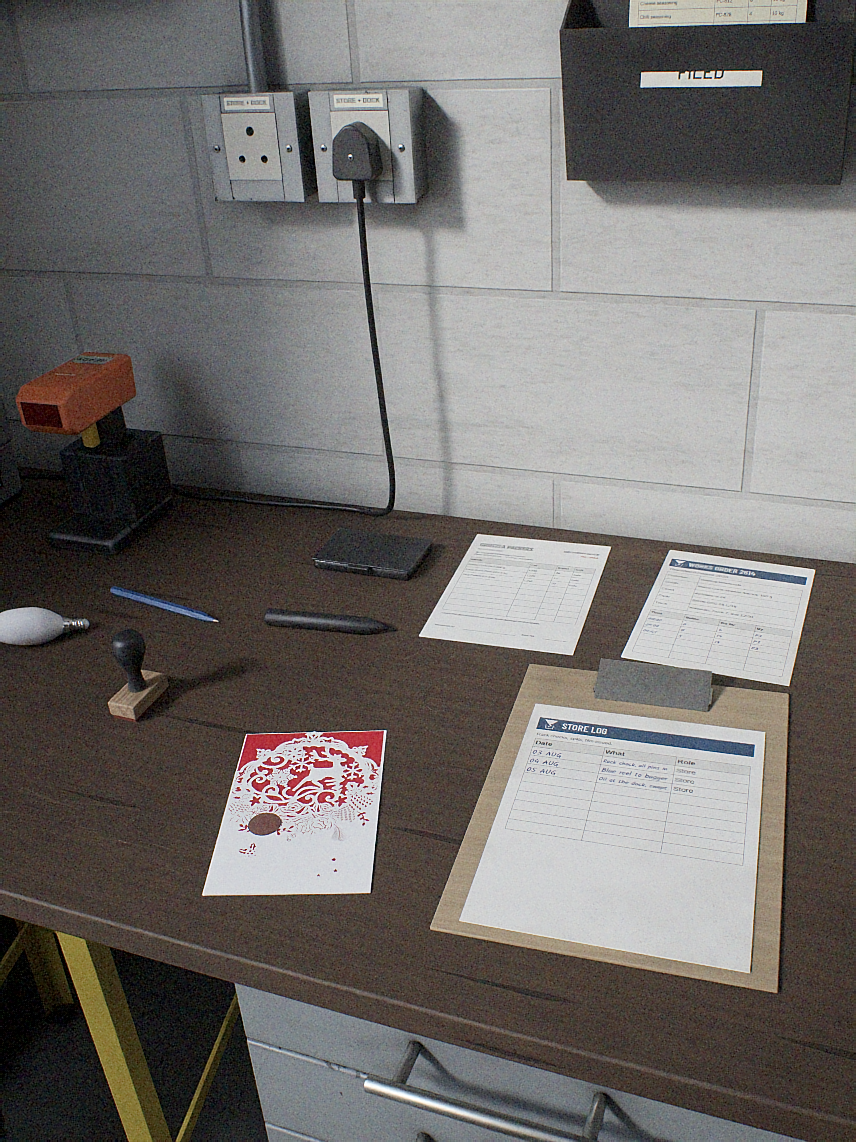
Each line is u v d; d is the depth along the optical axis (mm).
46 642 1103
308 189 1133
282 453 1339
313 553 1231
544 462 1220
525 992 705
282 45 1100
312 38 1086
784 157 949
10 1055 1555
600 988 703
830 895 758
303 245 1198
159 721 979
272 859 820
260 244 1215
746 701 947
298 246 1200
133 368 1358
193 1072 1516
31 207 1298
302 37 1089
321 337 1244
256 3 1071
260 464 1359
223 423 1349
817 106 914
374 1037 782
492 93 1051
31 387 1176
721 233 1039
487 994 705
